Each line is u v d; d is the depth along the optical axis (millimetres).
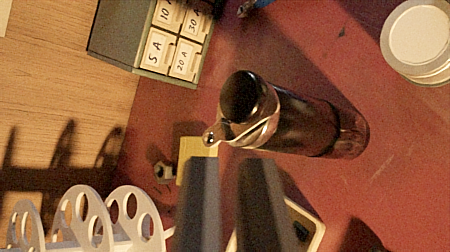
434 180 297
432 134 303
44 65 536
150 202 462
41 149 570
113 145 652
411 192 309
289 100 253
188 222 68
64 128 585
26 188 571
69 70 563
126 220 495
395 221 316
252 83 198
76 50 561
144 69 486
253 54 459
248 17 473
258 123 234
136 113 638
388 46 299
